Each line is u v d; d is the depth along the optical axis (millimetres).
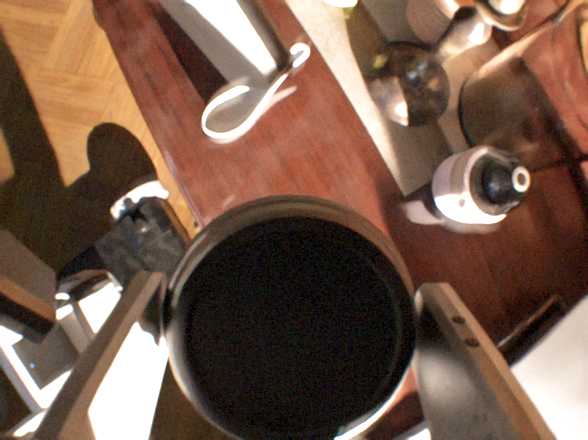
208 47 77
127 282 1091
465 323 77
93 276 653
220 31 66
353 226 82
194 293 78
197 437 1253
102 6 400
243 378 79
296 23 423
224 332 79
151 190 1106
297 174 416
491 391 56
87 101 1260
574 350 397
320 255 83
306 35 423
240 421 76
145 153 1277
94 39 1268
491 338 434
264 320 81
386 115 423
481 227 436
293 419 78
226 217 88
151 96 403
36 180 1229
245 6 60
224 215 90
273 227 80
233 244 79
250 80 76
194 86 408
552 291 447
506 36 455
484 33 264
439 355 78
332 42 425
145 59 404
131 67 402
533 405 51
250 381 79
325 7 426
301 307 81
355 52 427
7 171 1215
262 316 81
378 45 430
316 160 419
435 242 429
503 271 438
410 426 419
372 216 422
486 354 66
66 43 1255
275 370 79
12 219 1212
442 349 77
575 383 396
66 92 1251
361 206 422
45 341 505
